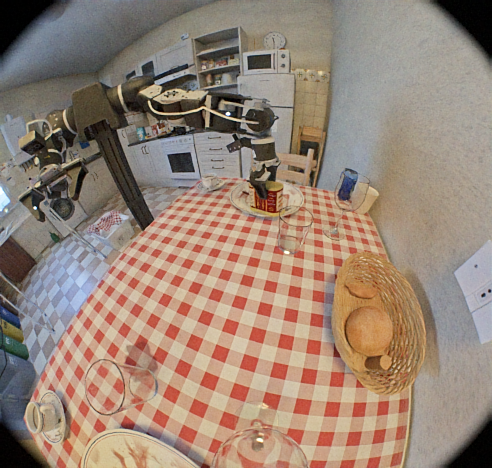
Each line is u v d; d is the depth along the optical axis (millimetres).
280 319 247
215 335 231
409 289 186
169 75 1147
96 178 1988
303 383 167
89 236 1620
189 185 2196
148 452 72
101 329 217
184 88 1575
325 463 66
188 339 224
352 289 255
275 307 264
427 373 101
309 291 281
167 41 1010
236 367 193
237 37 946
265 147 301
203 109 254
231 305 271
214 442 106
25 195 122
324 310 250
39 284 989
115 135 350
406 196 276
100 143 321
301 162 744
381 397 119
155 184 2499
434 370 92
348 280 278
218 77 1253
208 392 163
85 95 192
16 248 882
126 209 2030
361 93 470
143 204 552
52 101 863
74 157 1720
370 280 262
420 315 150
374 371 154
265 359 200
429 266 183
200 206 513
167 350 208
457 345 74
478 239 82
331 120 1135
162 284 303
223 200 532
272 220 441
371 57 286
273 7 582
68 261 1286
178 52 990
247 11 664
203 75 1306
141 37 908
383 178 389
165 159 1949
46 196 251
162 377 174
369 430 86
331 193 556
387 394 90
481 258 66
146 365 184
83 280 1106
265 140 290
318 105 1374
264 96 1087
